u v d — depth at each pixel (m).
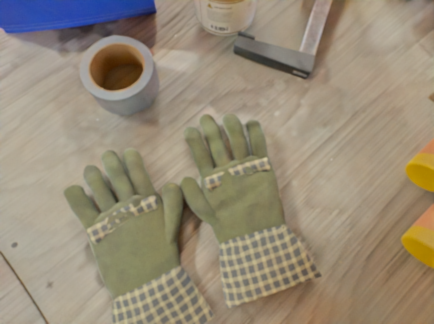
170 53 0.482
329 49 0.485
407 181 0.421
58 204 0.409
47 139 0.437
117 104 0.416
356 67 0.475
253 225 0.381
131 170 0.394
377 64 0.477
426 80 0.468
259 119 0.448
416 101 0.458
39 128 0.442
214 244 0.394
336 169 0.426
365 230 0.401
